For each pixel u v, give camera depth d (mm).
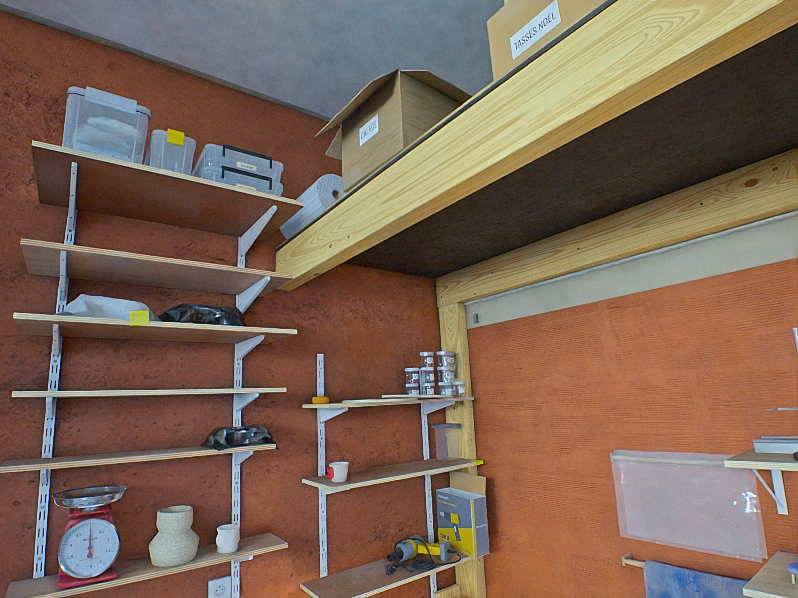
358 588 1654
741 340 1379
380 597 1931
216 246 1801
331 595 1601
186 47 1730
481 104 994
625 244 1645
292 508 1775
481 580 2096
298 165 2114
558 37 838
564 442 1853
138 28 1620
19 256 1401
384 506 2029
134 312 1271
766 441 1157
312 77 1947
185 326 1350
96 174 1290
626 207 1643
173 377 1610
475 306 2344
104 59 1667
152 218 1623
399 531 2057
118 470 1450
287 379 1873
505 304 2182
